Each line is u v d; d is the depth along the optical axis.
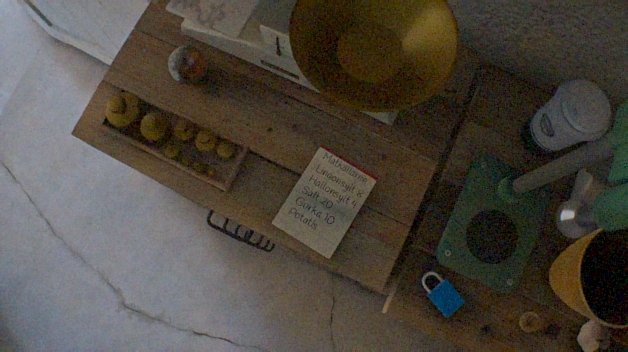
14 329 1.532
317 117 0.768
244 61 0.789
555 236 0.745
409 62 0.655
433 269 0.736
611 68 0.670
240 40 0.711
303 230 0.723
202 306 1.555
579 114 0.610
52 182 1.646
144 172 0.751
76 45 1.681
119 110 0.694
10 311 1.545
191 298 1.560
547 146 0.709
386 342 1.528
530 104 0.793
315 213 0.729
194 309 1.553
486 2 0.689
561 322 0.715
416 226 1.378
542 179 0.614
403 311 0.723
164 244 1.599
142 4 0.915
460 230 0.737
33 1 1.424
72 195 1.635
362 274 0.716
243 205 0.739
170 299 1.559
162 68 0.788
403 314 0.722
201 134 0.713
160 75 0.785
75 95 1.717
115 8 1.078
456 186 0.768
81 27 1.437
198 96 0.777
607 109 0.613
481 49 0.817
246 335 1.535
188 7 0.684
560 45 0.688
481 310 0.722
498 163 0.759
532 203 0.745
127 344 1.527
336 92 0.601
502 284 0.718
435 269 0.736
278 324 1.542
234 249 1.595
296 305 1.556
